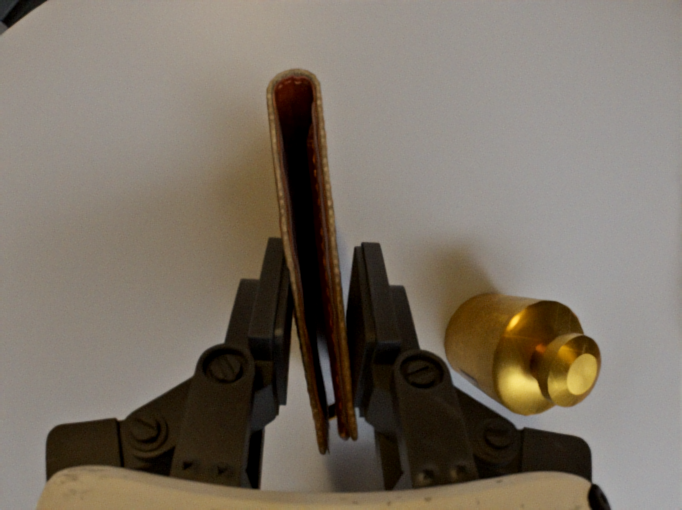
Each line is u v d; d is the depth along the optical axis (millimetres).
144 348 174
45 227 172
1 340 164
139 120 179
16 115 171
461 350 161
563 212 196
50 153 174
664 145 209
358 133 188
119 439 57
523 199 194
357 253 101
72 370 169
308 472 177
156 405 62
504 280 190
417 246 188
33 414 163
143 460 53
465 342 158
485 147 193
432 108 192
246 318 86
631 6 219
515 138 195
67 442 51
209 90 183
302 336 92
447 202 190
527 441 64
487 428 63
